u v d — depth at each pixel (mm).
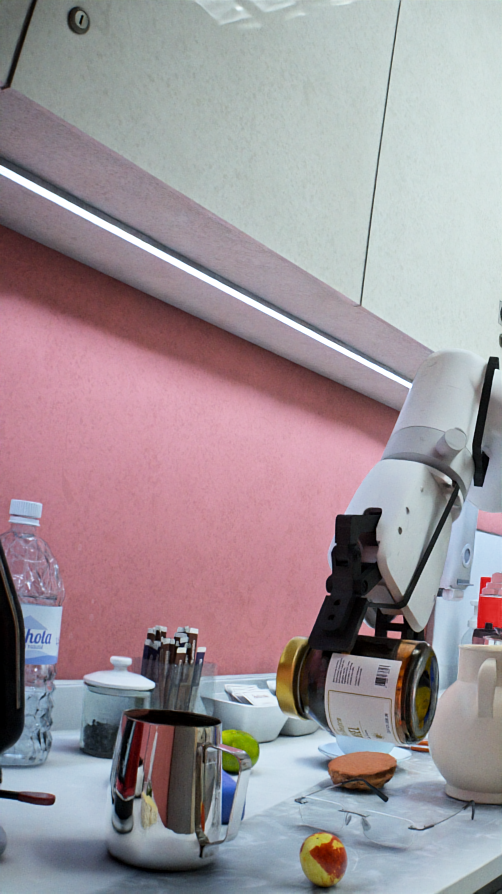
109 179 835
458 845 748
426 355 1417
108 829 591
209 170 839
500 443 764
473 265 1426
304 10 982
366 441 1751
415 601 654
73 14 663
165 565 1224
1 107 693
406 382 1591
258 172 912
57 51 654
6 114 705
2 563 622
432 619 1974
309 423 1570
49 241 1011
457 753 914
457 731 920
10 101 683
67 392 1064
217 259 1047
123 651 1138
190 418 1282
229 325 1326
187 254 1035
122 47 722
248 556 1402
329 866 593
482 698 911
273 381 1473
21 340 996
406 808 870
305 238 994
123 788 591
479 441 716
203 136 829
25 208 912
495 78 1521
